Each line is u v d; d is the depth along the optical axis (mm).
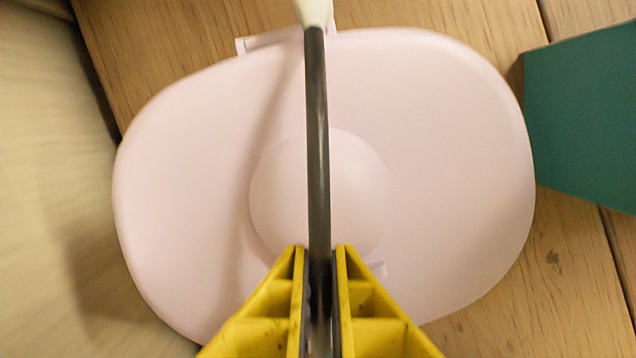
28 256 199
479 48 285
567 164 238
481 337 306
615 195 199
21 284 190
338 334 103
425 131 160
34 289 196
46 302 200
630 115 186
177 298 169
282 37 175
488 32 284
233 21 288
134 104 295
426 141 160
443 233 164
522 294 302
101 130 302
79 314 219
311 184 127
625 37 187
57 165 242
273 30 287
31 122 233
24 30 255
